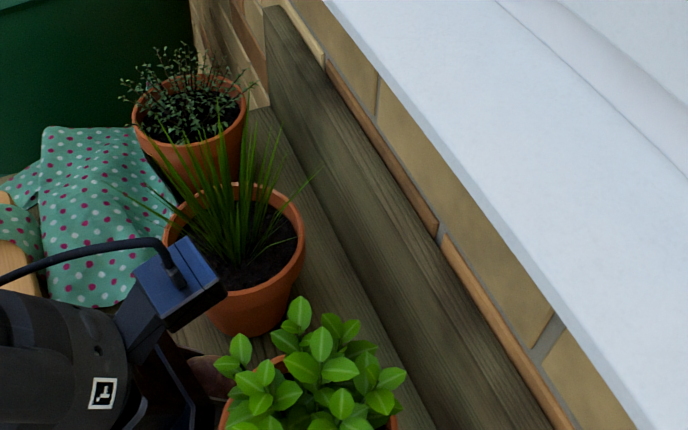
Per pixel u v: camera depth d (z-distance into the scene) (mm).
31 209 582
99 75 822
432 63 308
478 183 255
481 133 272
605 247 225
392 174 445
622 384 193
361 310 518
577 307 211
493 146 266
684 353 193
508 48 308
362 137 467
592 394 272
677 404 183
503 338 345
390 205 418
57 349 270
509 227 239
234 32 957
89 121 861
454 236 371
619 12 230
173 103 529
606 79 270
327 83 514
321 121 509
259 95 880
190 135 541
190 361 430
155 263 329
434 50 315
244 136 427
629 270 217
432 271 380
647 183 241
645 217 231
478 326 353
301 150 614
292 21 590
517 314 321
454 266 385
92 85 823
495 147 265
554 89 284
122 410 322
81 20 745
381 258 456
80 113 841
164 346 383
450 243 384
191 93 549
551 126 269
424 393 449
